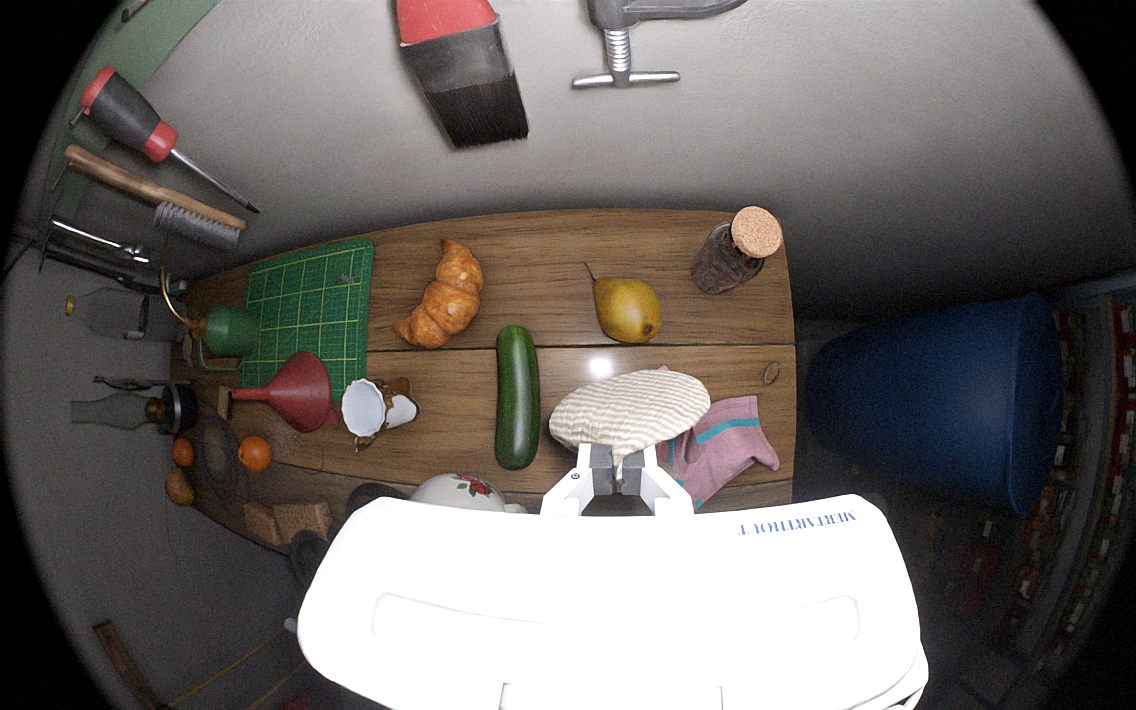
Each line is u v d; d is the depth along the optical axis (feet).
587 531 0.331
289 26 0.305
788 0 0.335
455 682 0.180
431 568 0.293
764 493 1.183
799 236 1.503
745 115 0.731
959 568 2.180
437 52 0.383
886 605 0.186
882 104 0.517
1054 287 1.005
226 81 0.343
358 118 0.676
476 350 1.263
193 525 1.398
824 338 3.932
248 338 1.227
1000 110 0.257
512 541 0.324
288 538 1.169
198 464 1.324
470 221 1.288
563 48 0.555
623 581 0.278
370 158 0.871
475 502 0.957
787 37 0.433
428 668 0.193
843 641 0.180
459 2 0.298
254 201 0.900
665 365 1.228
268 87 0.439
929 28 0.212
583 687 0.167
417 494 0.943
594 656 0.222
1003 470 0.898
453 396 1.258
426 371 1.267
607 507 1.211
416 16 0.305
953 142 0.501
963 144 0.481
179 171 0.523
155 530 0.995
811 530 0.287
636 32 0.503
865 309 3.133
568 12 0.454
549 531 0.334
